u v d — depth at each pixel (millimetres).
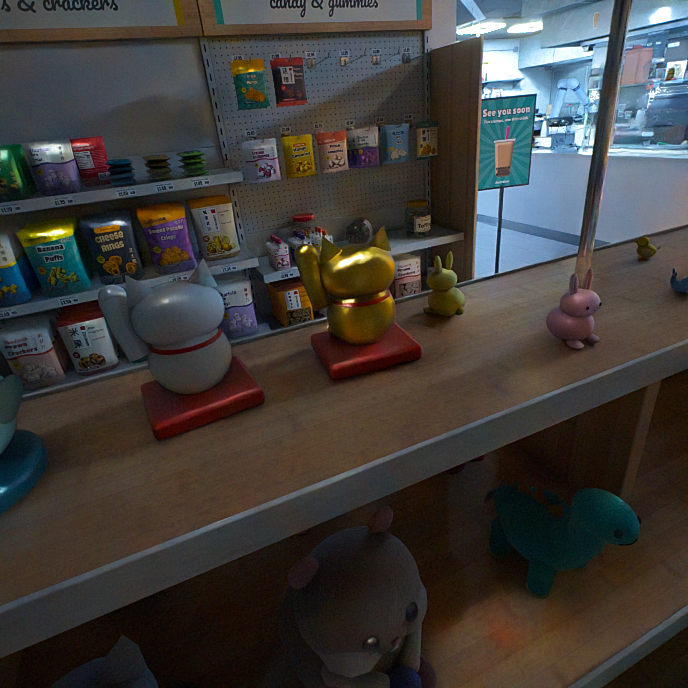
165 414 289
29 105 1629
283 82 1781
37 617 196
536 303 428
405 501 483
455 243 2352
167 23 1675
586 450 449
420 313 431
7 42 1527
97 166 1713
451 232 2287
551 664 332
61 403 340
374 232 2397
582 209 4394
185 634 376
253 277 2160
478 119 1975
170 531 222
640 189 3833
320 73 1991
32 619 195
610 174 4041
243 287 1940
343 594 267
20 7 1499
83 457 280
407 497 488
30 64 1589
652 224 3817
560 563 357
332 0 1870
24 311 1596
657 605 363
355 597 266
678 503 450
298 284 2044
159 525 226
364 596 267
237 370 333
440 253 2501
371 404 303
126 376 370
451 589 391
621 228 4079
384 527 308
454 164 2194
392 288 2318
